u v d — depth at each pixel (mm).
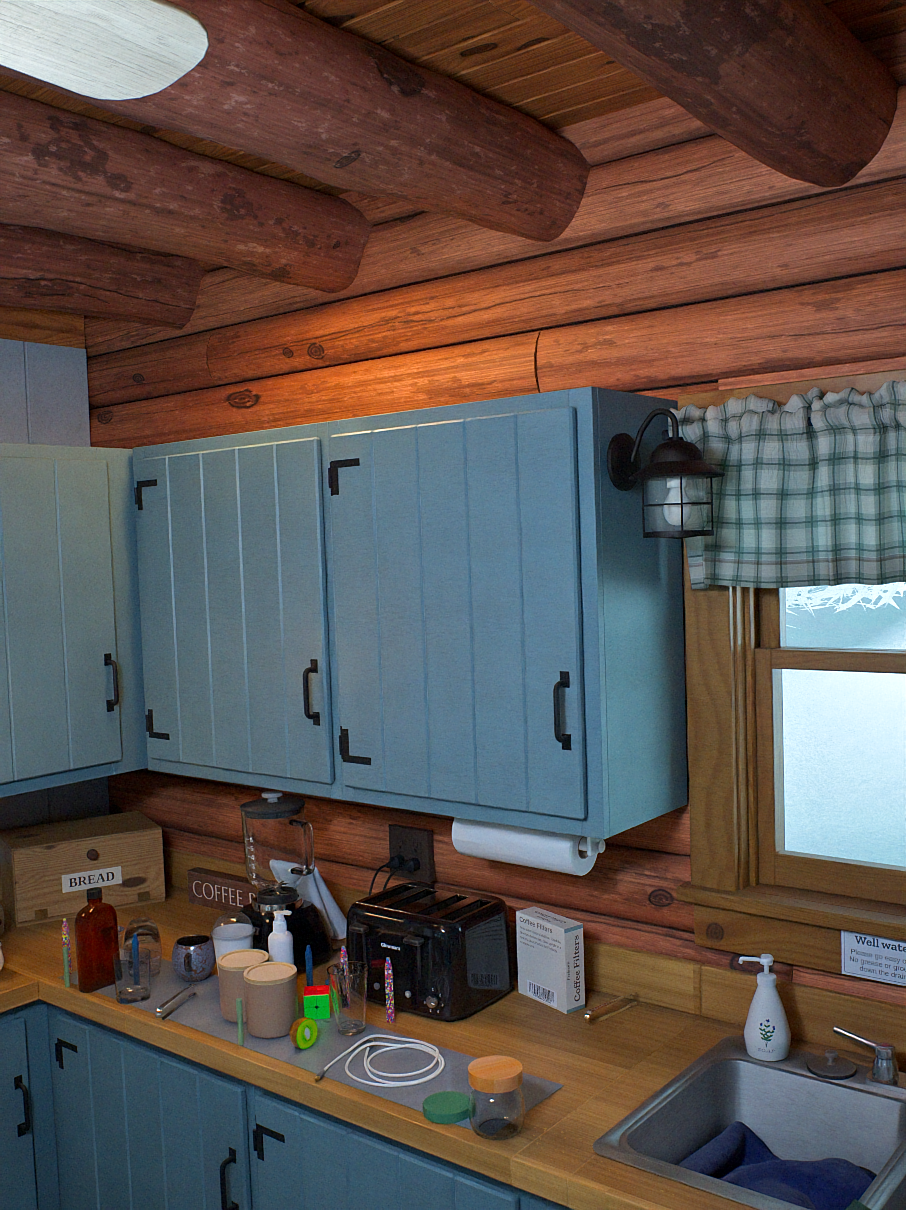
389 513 2200
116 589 2716
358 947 2323
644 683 2075
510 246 2403
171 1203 2296
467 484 2084
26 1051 2512
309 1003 2240
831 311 1984
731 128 1695
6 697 2474
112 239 2226
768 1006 1989
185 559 2590
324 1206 2012
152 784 3280
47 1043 2573
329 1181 1999
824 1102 1900
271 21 1596
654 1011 2231
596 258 2277
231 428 2975
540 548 1989
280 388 2846
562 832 2023
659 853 2287
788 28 1520
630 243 2236
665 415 1929
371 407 2670
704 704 2155
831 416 1883
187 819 3180
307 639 2361
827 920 2000
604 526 1964
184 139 2282
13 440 3151
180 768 2683
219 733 2554
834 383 1962
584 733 1972
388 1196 1911
